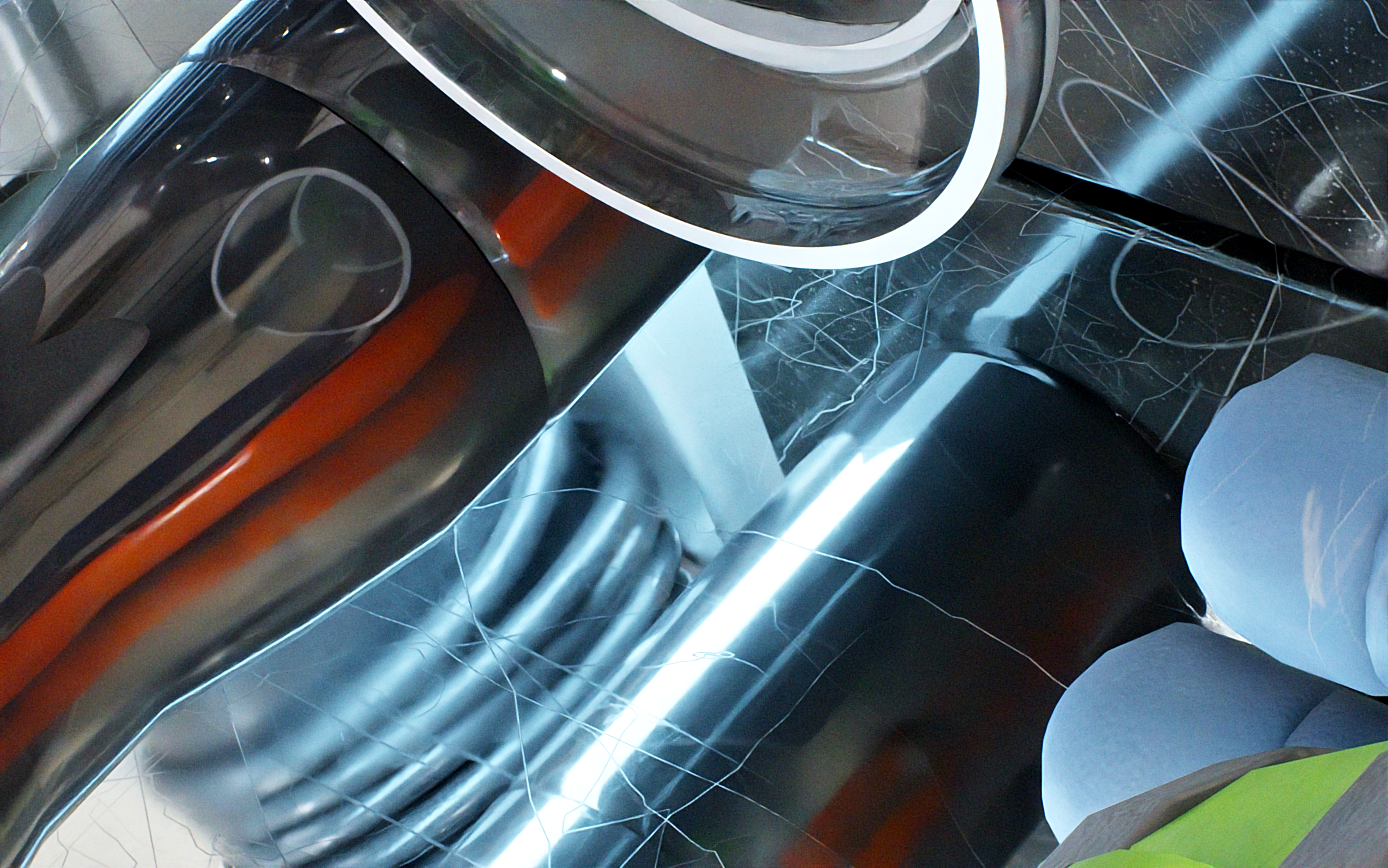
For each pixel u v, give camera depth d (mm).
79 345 398
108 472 394
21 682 389
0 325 402
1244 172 476
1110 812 103
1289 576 172
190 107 415
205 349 399
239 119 411
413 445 410
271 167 407
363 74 413
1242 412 175
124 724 402
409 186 409
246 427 400
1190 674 187
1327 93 454
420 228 409
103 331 399
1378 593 169
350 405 405
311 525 406
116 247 404
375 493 410
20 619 389
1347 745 183
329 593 416
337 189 407
